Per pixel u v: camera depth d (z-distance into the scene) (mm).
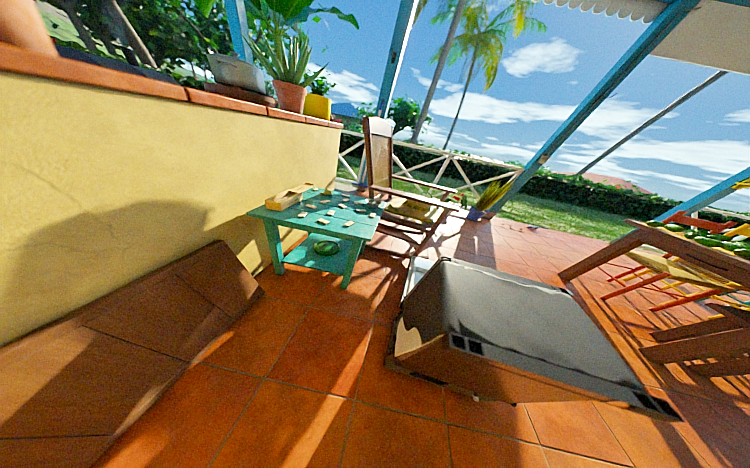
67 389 372
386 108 1972
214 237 646
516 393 503
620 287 1633
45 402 349
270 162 769
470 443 574
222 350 666
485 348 352
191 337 594
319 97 978
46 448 358
